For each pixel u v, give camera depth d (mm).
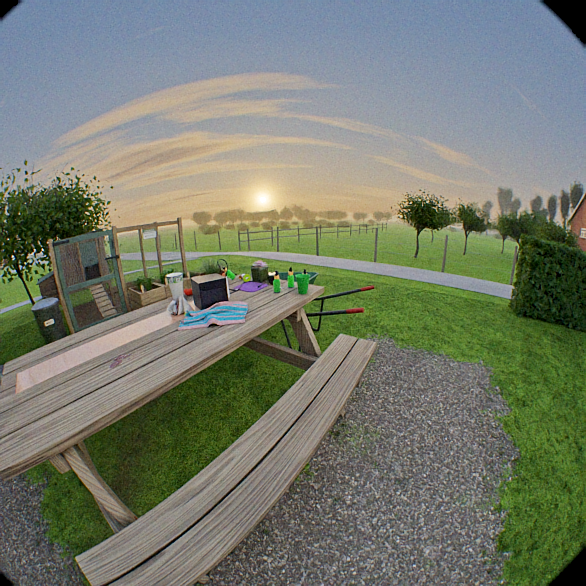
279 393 1560
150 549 300
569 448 445
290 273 1396
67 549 279
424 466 875
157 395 586
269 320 1002
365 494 804
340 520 694
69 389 504
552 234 5378
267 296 1293
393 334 2270
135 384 579
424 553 430
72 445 356
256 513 465
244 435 750
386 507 713
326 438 1171
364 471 932
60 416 396
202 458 1035
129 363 676
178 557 301
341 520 693
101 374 601
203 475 577
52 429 347
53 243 1763
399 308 2912
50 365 592
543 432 703
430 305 2954
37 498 439
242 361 1949
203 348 786
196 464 993
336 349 1289
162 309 1143
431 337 2136
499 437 860
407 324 2460
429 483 770
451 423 1099
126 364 669
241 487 547
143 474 870
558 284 1769
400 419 1230
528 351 1557
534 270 2016
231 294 1344
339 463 1001
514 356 1553
